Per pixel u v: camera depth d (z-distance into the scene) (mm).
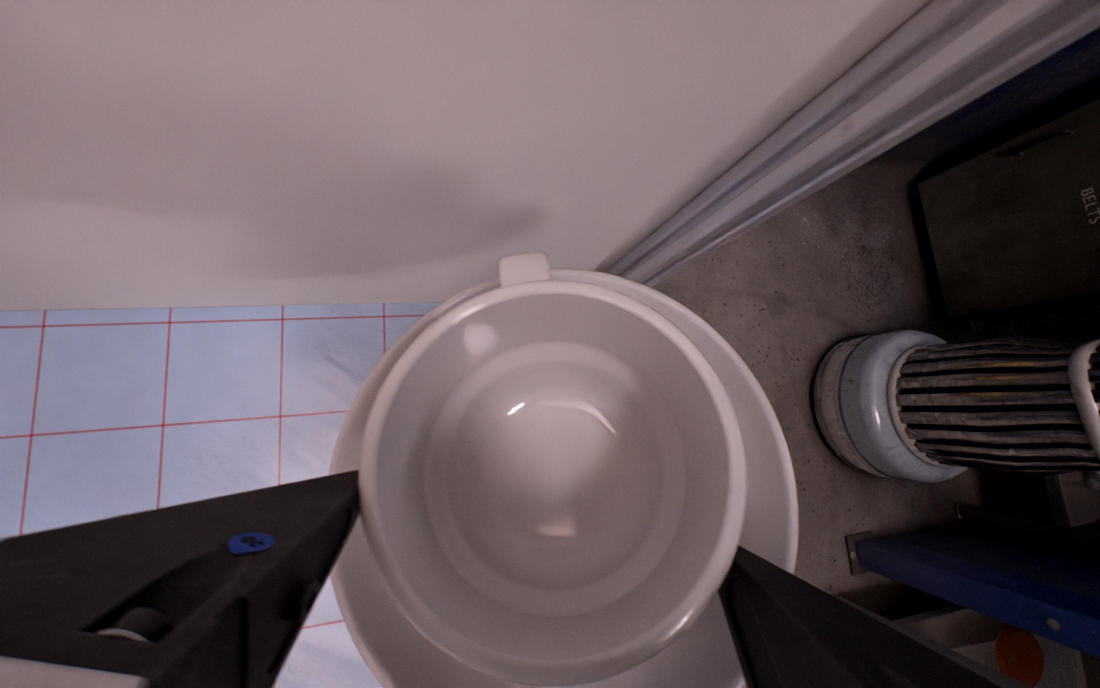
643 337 116
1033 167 1401
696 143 163
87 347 312
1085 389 924
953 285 1631
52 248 210
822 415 1464
